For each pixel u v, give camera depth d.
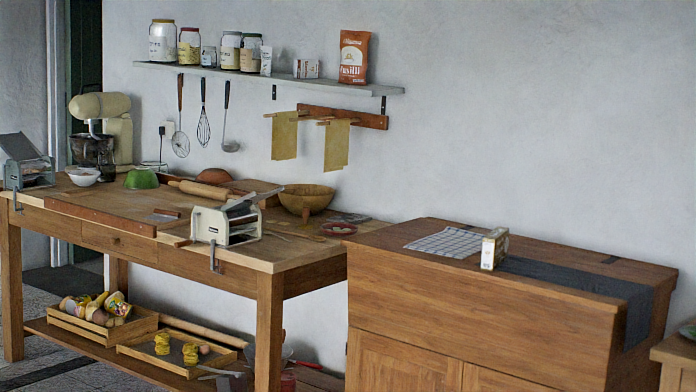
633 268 3.323
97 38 6.148
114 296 4.677
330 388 4.098
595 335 2.992
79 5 5.974
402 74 3.940
